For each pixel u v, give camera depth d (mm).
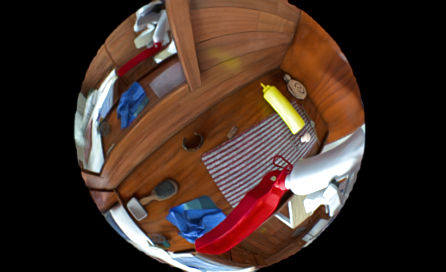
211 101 404
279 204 315
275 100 386
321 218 587
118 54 62
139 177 349
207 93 345
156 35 88
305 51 290
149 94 180
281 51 372
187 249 231
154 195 314
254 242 815
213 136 406
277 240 761
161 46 114
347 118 225
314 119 431
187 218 285
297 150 382
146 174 356
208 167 369
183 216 302
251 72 403
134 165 346
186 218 283
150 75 148
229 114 431
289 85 476
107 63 53
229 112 433
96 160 123
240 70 345
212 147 394
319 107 431
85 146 68
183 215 295
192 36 125
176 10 58
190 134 408
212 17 115
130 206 285
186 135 406
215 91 365
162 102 215
